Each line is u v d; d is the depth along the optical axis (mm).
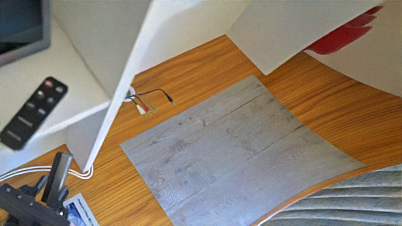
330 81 865
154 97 811
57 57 391
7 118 348
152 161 728
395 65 824
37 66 383
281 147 765
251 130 782
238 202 695
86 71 384
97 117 441
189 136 764
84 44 368
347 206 947
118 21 276
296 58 901
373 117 816
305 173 737
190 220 672
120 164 721
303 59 899
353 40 777
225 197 699
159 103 803
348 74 872
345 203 957
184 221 670
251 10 819
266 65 850
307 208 1042
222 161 739
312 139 780
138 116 782
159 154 737
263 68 863
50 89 359
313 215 1045
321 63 893
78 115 356
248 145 762
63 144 736
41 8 280
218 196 699
